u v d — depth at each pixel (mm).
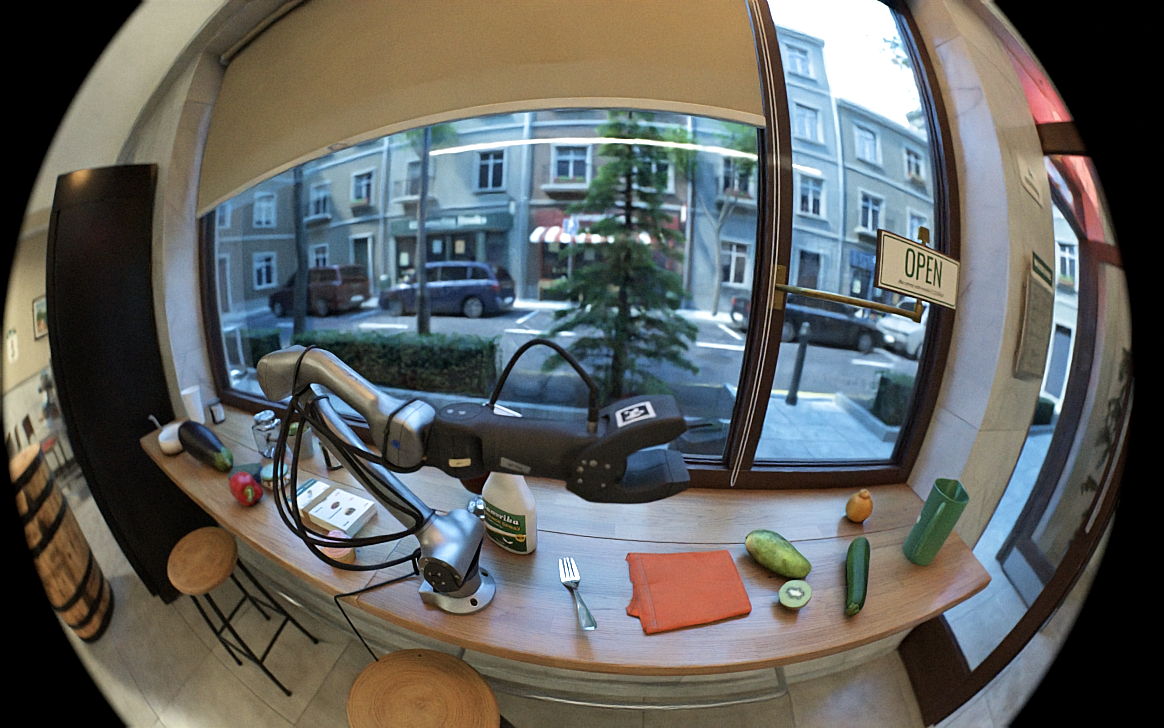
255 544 455
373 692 410
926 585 338
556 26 478
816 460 745
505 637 399
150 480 681
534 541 569
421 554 403
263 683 559
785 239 579
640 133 2666
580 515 680
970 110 237
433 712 404
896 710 403
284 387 361
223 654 565
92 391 390
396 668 482
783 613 404
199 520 937
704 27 432
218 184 688
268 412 744
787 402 3467
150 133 482
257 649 686
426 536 413
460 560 404
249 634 731
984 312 404
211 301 904
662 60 479
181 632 505
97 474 370
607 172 2449
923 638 561
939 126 365
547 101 535
